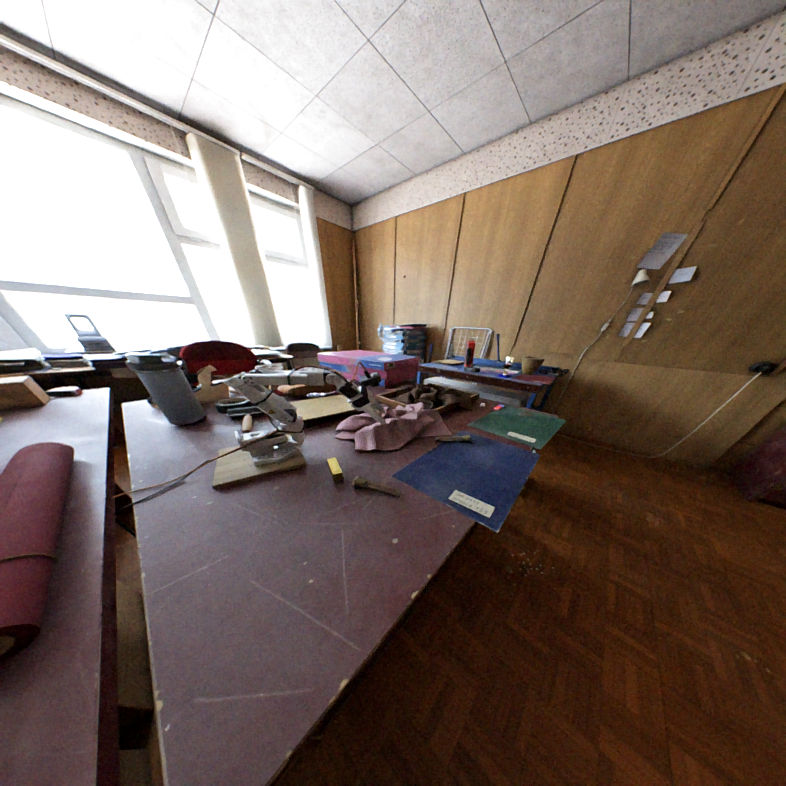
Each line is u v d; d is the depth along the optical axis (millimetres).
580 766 485
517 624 716
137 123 1510
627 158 1339
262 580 261
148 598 240
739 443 1514
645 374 1659
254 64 1234
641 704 571
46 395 715
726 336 1373
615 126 1313
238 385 386
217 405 699
